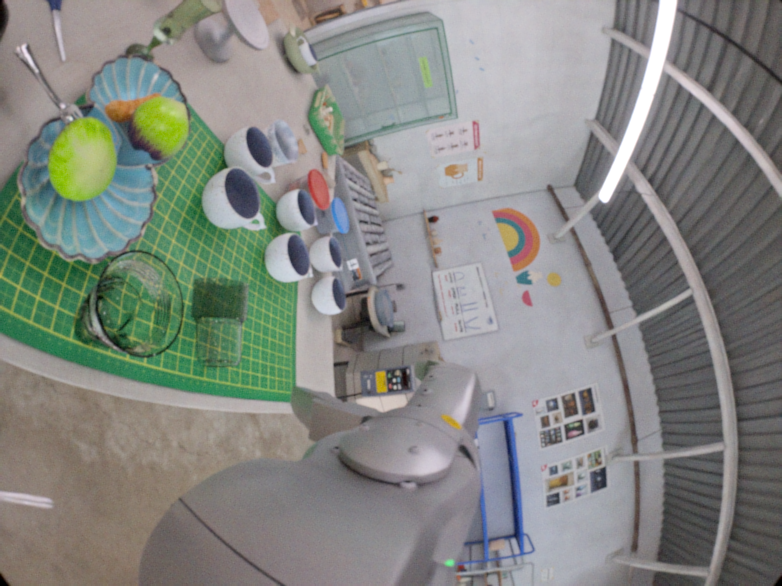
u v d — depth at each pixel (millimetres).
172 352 271
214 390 326
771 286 569
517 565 1481
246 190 416
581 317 2925
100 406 526
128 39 150
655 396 2189
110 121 162
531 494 2259
